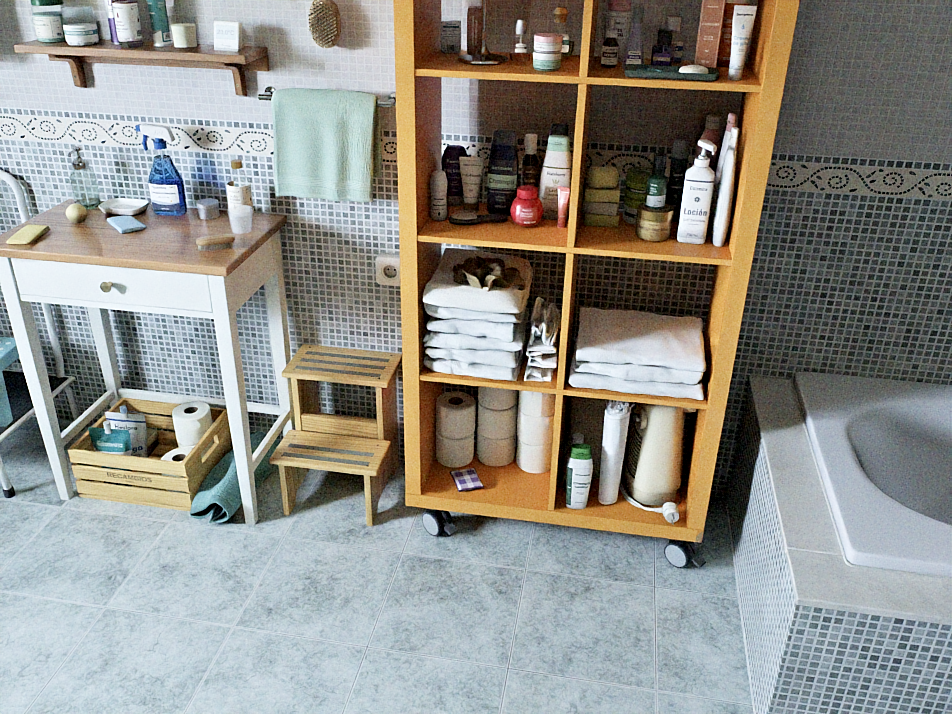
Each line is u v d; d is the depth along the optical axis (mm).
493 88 2154
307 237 2437
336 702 1917
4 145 2472
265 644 2061
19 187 2495
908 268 2179
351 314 2528
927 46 1941
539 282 2375
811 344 2319
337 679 1973
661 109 2106
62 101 2377
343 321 2544
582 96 1785
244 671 1989
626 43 1913
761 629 1928
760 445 2145
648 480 2270
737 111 2077
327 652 2043
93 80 2332
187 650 2042
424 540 2402
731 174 1881
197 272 2065
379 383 2378
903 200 2104
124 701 1911
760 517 2059
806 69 2007
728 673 2005
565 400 2329
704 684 1976
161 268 2078
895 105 2009
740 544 2285
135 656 2023
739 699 1940
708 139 2005
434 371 2184
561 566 2317
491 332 2100
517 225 2066
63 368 2774
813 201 2143
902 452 2242
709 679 1989
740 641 2092
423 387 2235
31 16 2280
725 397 2043
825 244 2188
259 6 2162
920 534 1752
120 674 1976
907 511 1818
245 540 2391
